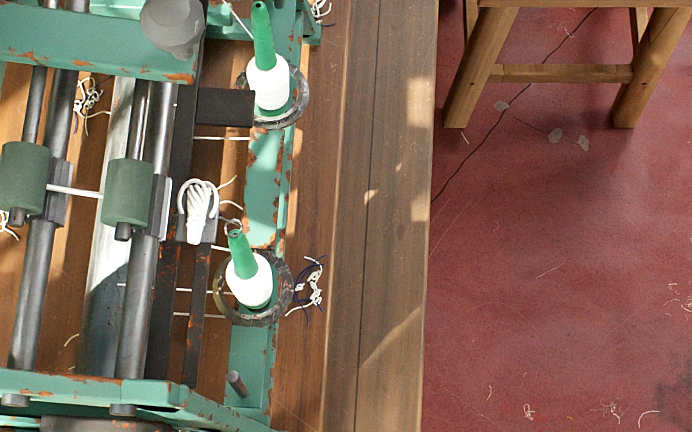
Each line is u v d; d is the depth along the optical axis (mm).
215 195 577
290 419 823
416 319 873
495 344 1614
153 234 555
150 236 555
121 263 791
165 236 564
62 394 514
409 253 890
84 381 519
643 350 1617
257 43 695
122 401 521
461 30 1770
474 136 1714
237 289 699
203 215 572
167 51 516
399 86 935
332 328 869
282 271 744
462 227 1668
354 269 884
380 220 898
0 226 863
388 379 858
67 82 562
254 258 667
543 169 1700
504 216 1675
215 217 578
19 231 862
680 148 1717
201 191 574
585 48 1766
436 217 1671
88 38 540
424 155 916
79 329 840
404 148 918
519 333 1620
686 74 1757
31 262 532
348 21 927
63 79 562
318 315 848
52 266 854
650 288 1646
